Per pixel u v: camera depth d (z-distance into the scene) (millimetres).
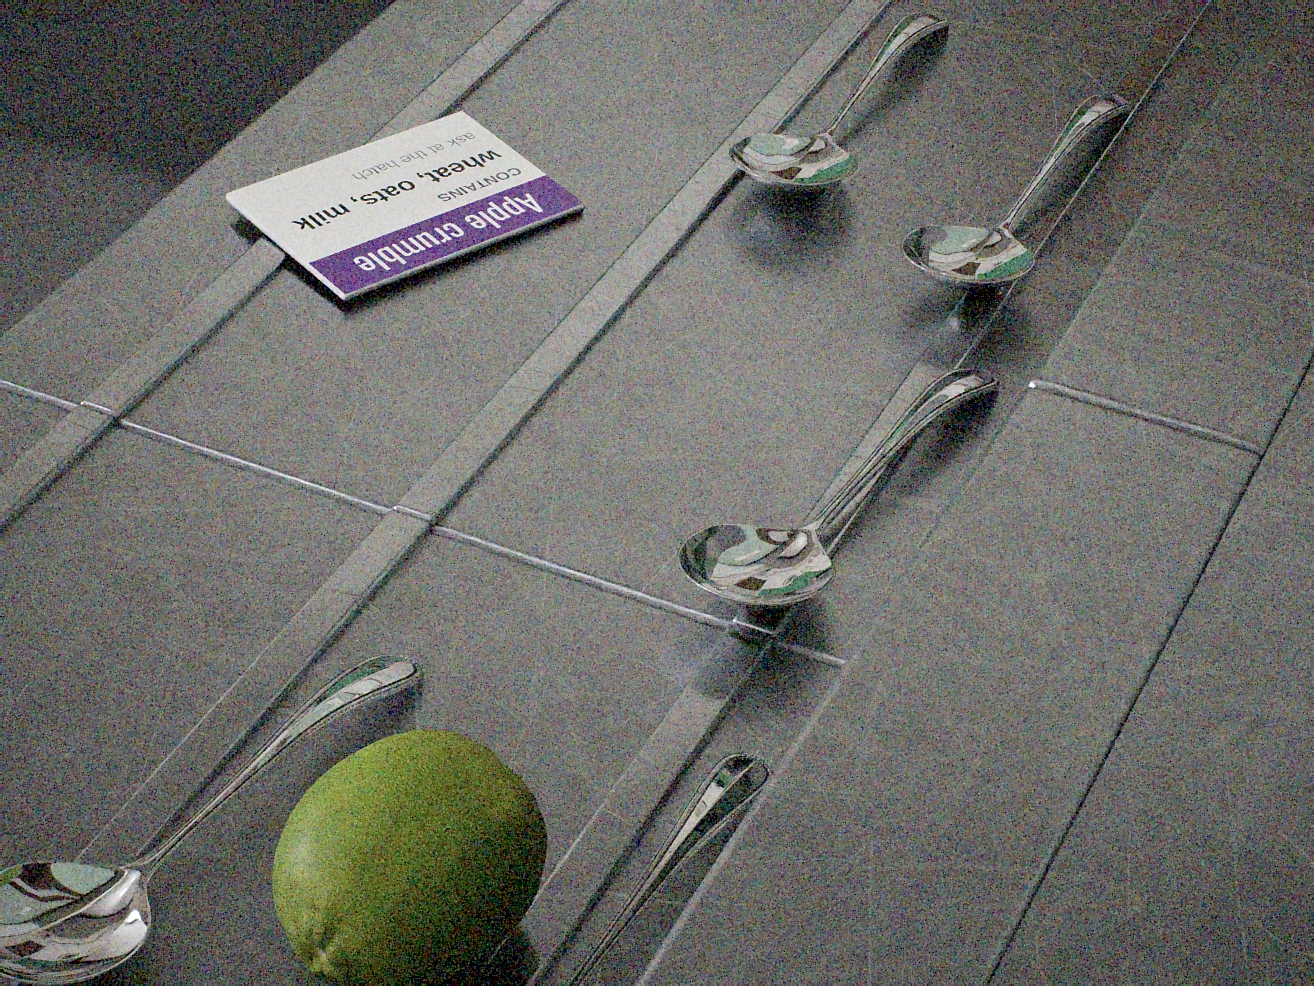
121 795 731
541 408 866
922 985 546
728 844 575
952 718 605
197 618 785
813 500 836
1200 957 554
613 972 690
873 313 912
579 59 1031
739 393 876
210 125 2521
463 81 1010
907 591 637
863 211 959
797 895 563
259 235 934
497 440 848
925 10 1069
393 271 912
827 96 1017
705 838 711
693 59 1034
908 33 1030
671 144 988
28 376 869
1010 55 1045
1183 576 645
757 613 791
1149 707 610
